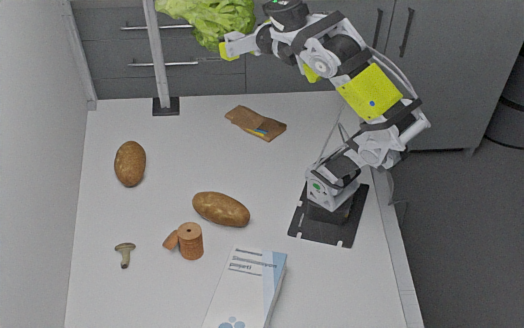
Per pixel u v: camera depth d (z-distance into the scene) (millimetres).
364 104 1133
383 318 1343
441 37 2132
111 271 1404
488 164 2692
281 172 1572
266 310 1270
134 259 1423
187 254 1404
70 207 1443
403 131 1202
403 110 1142
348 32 1139
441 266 2399
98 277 1395
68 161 1451
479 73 2277
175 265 1414
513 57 2225
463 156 2717
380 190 1545
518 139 2698
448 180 2640
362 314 1348
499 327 2254
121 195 1526
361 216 1496
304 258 1427
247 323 1253
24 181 1128
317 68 1129
